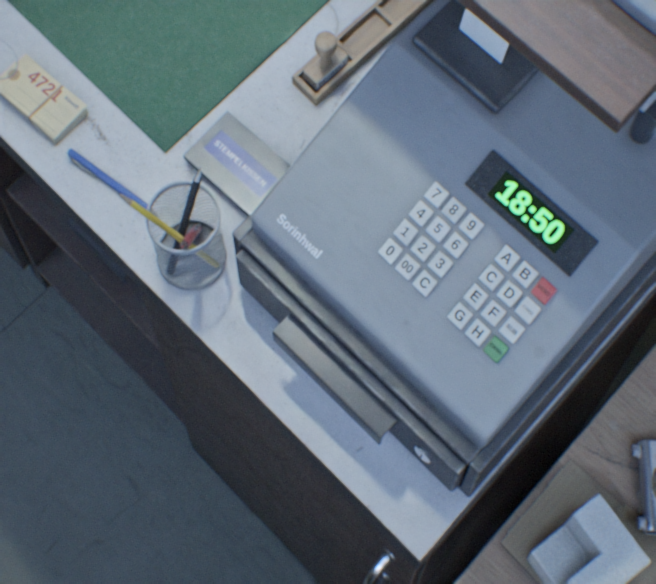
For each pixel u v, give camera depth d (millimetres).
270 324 1344
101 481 2250
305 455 1323
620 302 1251
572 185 1188
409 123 1232
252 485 1939
